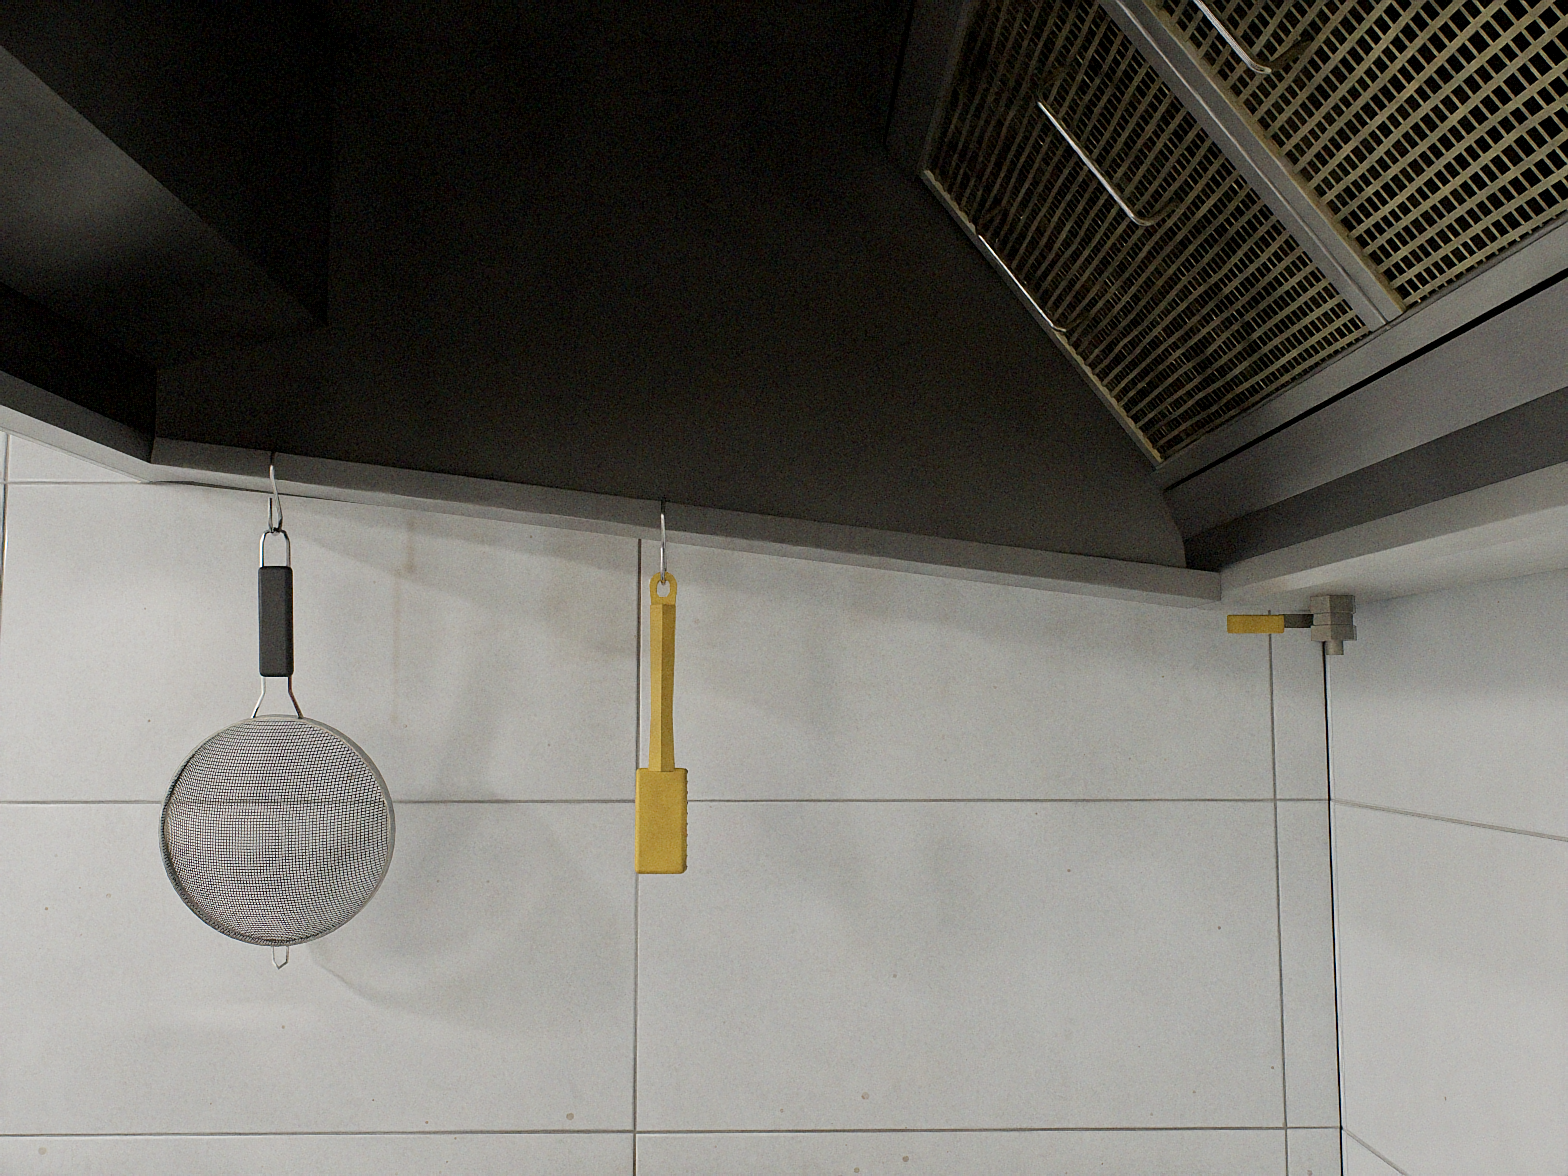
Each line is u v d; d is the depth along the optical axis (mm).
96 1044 1277
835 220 1352
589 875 1299
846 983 1293
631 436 1330
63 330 1152
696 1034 1287
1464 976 1060
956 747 1314
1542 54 597
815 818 1306
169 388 1327
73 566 1316
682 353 1338
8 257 1018
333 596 1318
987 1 995
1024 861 1306
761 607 1323
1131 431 1309
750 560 1327
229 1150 1271
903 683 1319
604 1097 1281
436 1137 1275
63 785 1298
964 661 1322
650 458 1328
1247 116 813
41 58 809
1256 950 1302
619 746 1309
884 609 1325
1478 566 909
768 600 1323
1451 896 1080
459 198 1348
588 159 1353
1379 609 1207
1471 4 618
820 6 1298
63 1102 1272
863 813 1307
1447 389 793
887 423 1335
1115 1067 1290
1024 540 1327
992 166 1185
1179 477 1272
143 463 1221
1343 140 755
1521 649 980
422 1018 1284
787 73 1364
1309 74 745
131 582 1316
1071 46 937
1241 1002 1297
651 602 1215
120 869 1292
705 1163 1277
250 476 1224
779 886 1300
